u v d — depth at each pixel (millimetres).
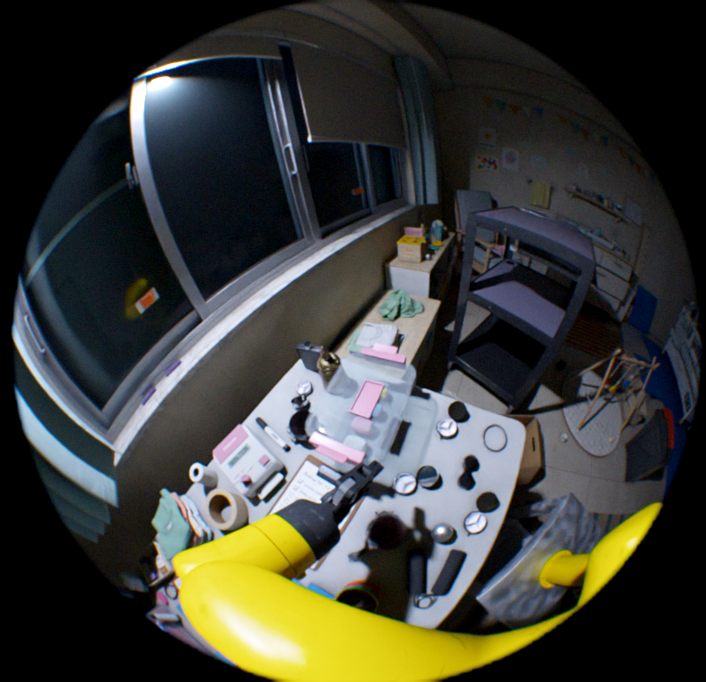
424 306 1234
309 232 864
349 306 1181
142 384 417
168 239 396
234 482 356
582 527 178
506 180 1598
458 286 2175
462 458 389
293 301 822
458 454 398
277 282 762
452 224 2435
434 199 1443
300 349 578
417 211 1647
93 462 152
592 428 766
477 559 217
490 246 1472
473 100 1006
